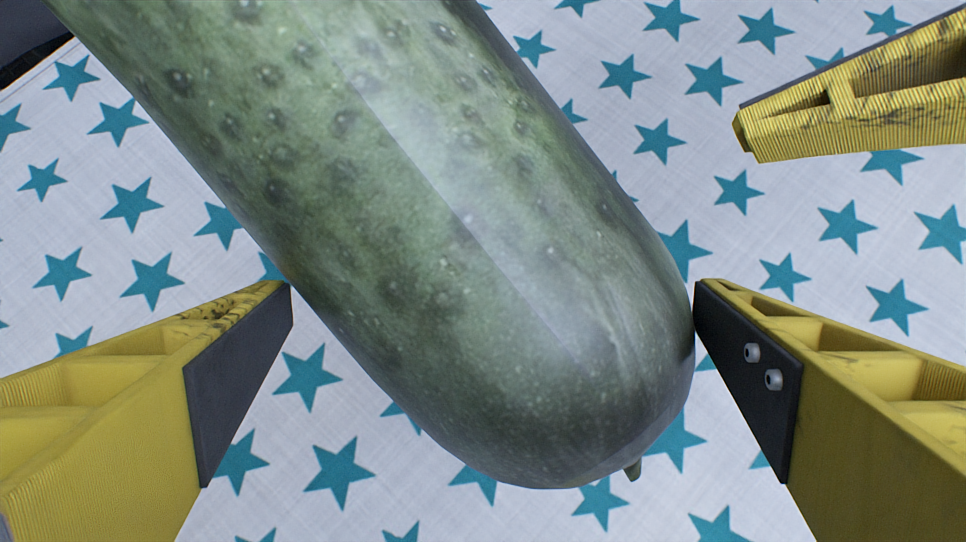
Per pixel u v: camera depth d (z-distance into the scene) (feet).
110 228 1.358
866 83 0.274
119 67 0.345
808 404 0.274
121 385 0.277
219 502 1.158
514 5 1.512
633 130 1.383
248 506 1.154
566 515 1.125
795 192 1.316
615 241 0.347
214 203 1.367
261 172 0.328
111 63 0.348
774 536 1.099
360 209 0.320
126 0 0.317
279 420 1.204
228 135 0.327
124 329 1.279
